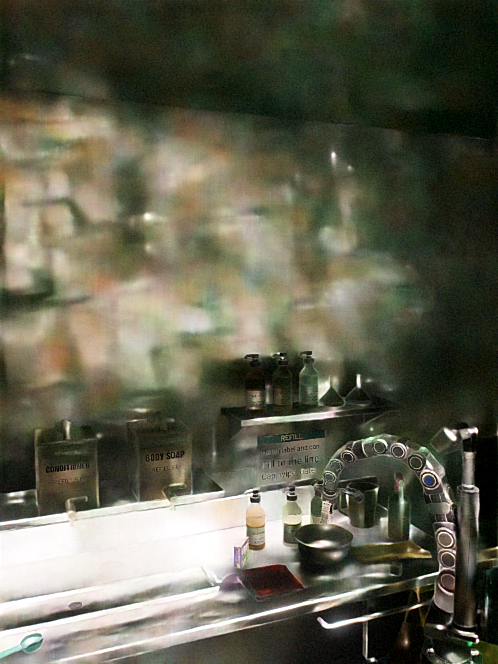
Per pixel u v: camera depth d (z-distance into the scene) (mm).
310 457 2358
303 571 1897
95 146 1960
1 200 1869
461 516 1460
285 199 2230
